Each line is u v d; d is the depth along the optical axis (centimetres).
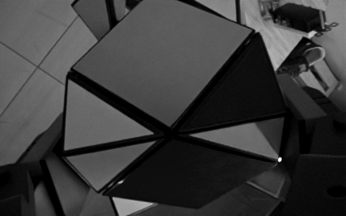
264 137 9.4
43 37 116.9
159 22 11.1
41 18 114.2
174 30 10.8
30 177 8.7
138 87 9.8
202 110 9.1
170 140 9.0
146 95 9.6
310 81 123.5
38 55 118.6
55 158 9.1
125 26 11.3
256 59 9.6
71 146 9.2
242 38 10.1
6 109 121.1
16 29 112.2
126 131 9.1
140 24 11.2
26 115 125.1
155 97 9.6
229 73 9.5
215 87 9.4
